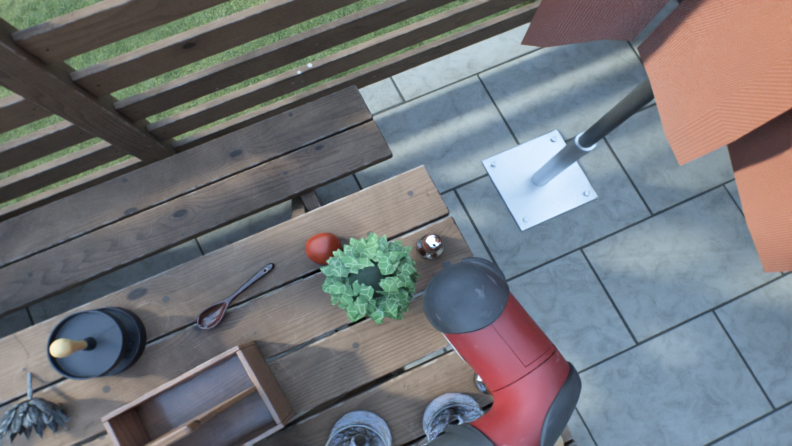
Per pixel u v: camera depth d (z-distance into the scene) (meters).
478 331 0.446
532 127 1.701
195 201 1.177
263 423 0.785
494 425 0.415
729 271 1.617
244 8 1.765
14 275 1.133
